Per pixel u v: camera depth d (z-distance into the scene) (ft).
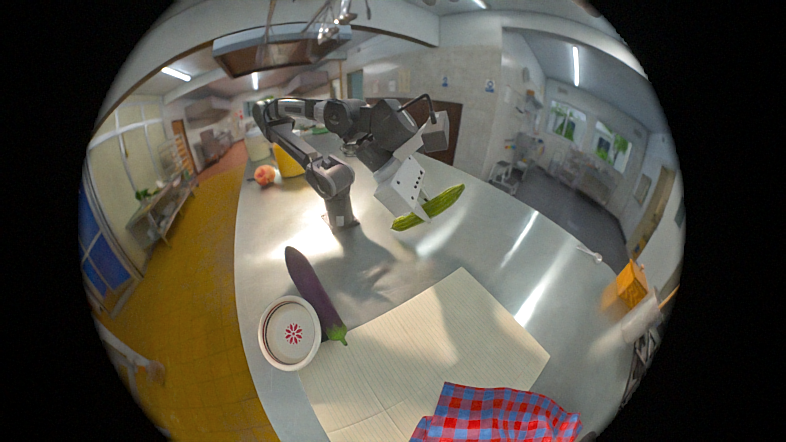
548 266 1.095
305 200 1.846
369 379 0.642
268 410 0.433
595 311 0.646
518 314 0.838
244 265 1.132
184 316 2.733
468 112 6.966
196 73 5.102
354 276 1.121
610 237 5.167
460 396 0.537
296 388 0.566
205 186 9.777
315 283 0.934
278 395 0.515
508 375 0.566
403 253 1.277
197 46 1.494
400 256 1.255
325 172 1.185
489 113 6.143
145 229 3.920
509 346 0.695
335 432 0.413
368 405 0.538
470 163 8.155
